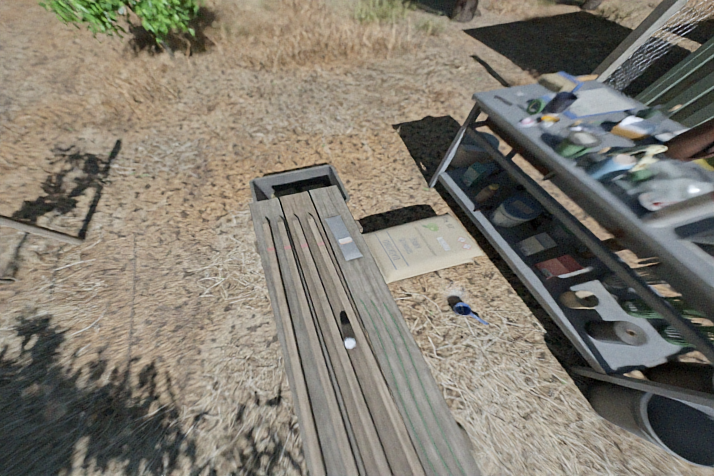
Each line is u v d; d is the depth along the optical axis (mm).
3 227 1702
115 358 1252
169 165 1996
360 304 794
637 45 1554
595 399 1085
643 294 789
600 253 867
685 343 1016
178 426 1096
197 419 1110
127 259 1553
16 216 1756
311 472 583
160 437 1077
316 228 926
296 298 809
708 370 982
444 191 1807
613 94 1074
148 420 1113
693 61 1573
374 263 871
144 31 3175
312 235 939
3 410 1141
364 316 774
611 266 849
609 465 1000
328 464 590
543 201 1001
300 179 1617
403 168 1942
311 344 711
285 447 1053
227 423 1101
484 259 1510
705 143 747
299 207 1012
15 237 1643
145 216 1735
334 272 829
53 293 1443
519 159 1973
